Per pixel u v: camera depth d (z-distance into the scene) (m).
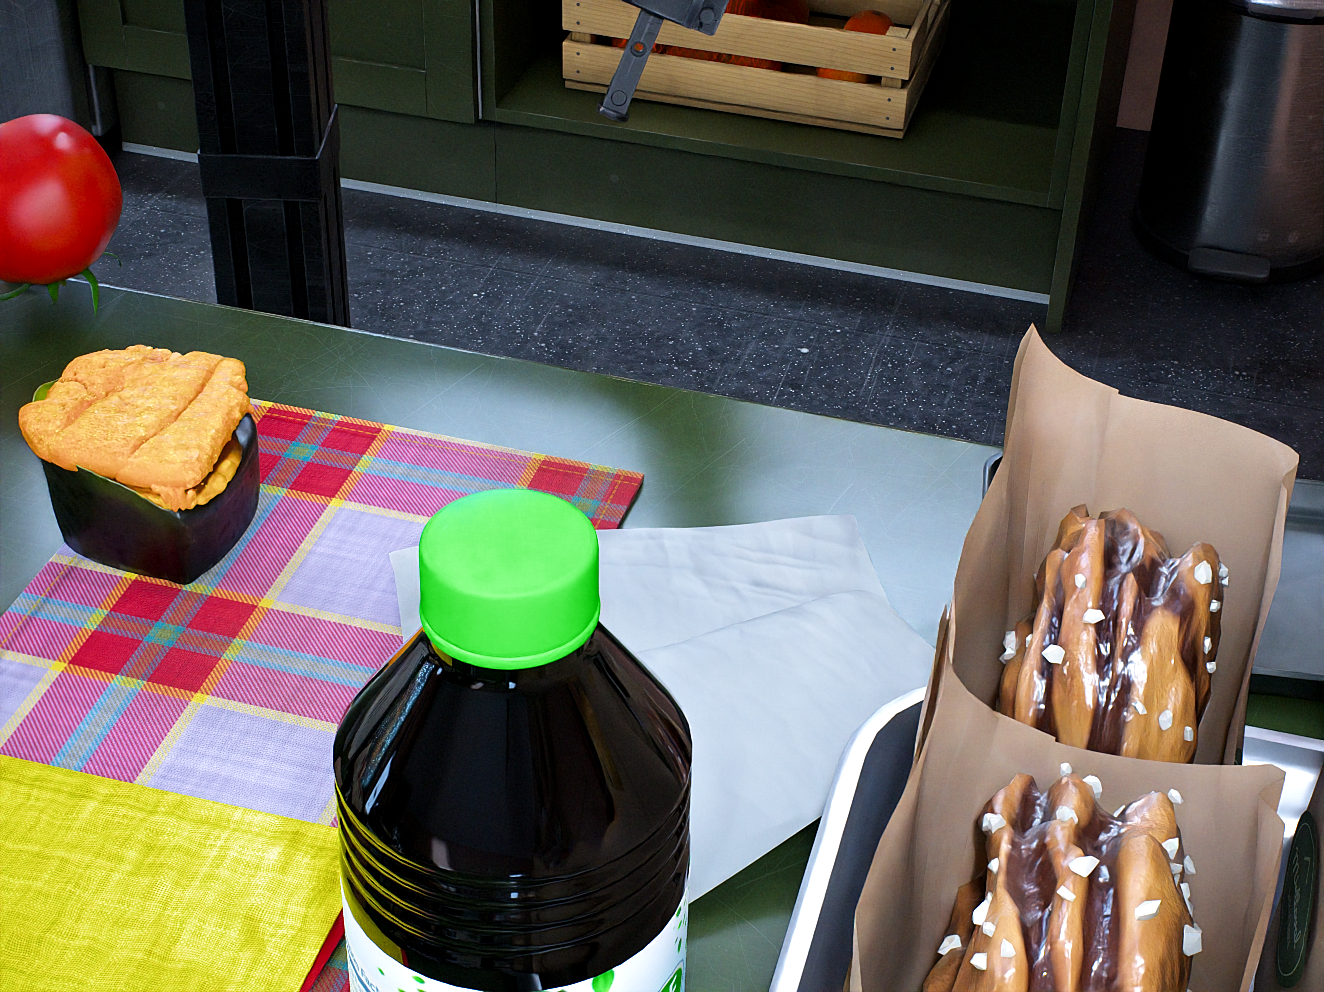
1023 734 0.396
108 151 2.812
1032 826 0.368
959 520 0.692
